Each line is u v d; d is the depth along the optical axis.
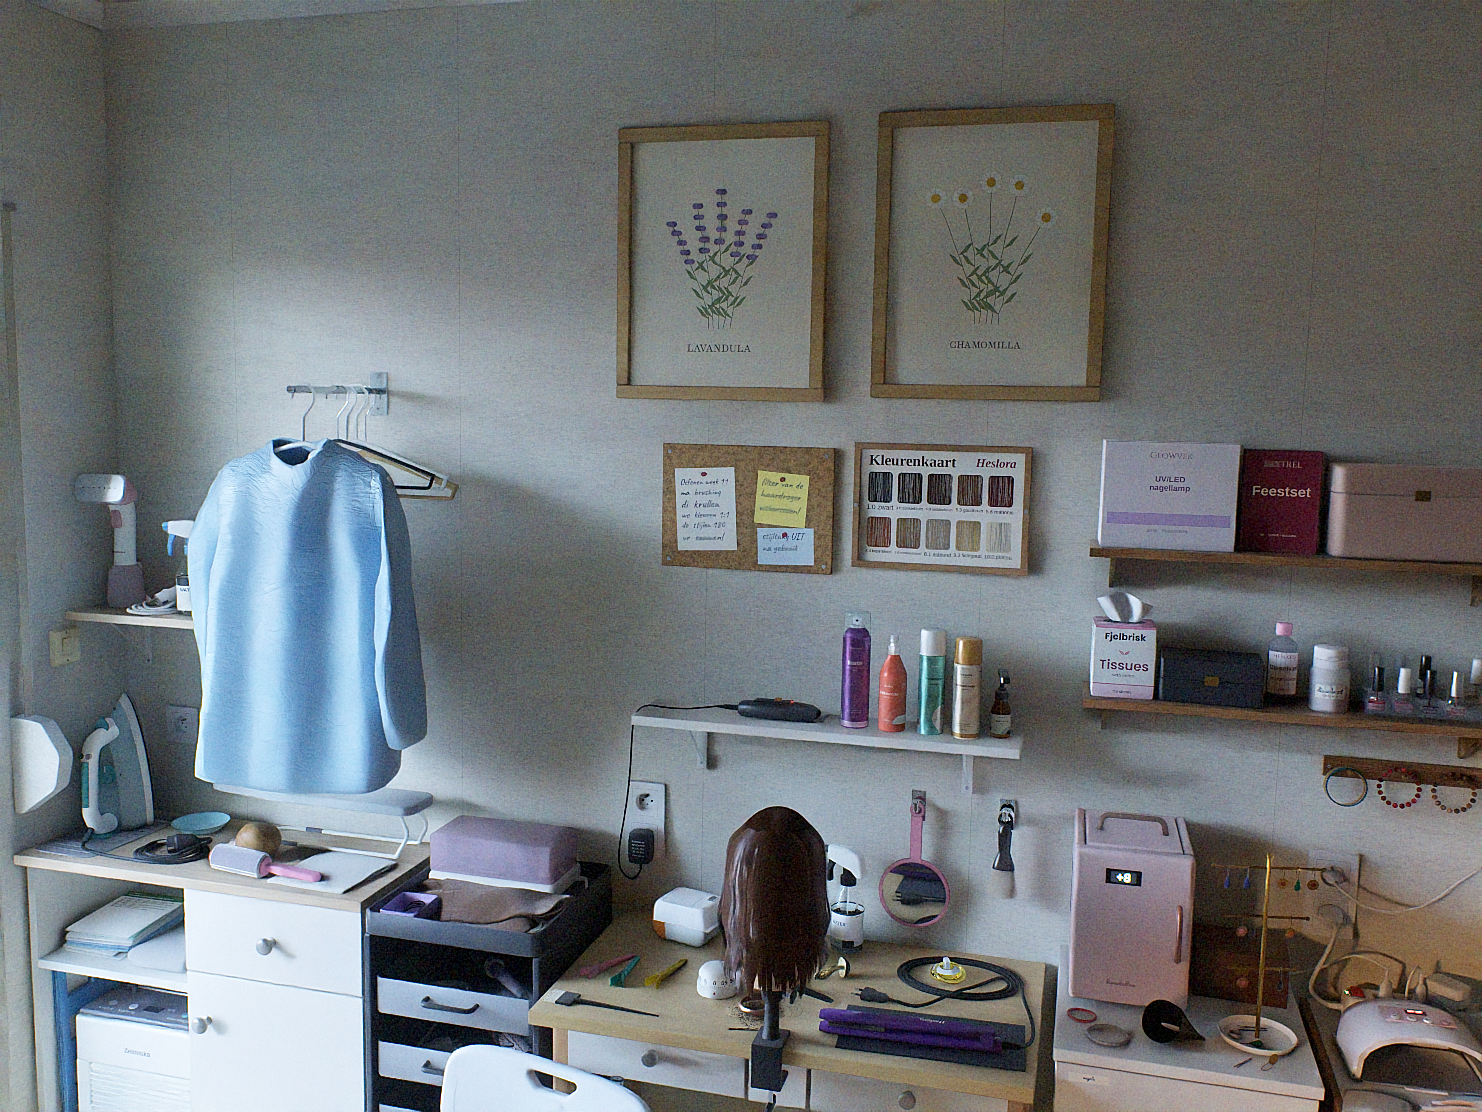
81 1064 2.711
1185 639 2.292
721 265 2.434
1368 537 2.064
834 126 2.360
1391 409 2.163
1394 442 2.167
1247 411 2.224
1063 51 2.240
